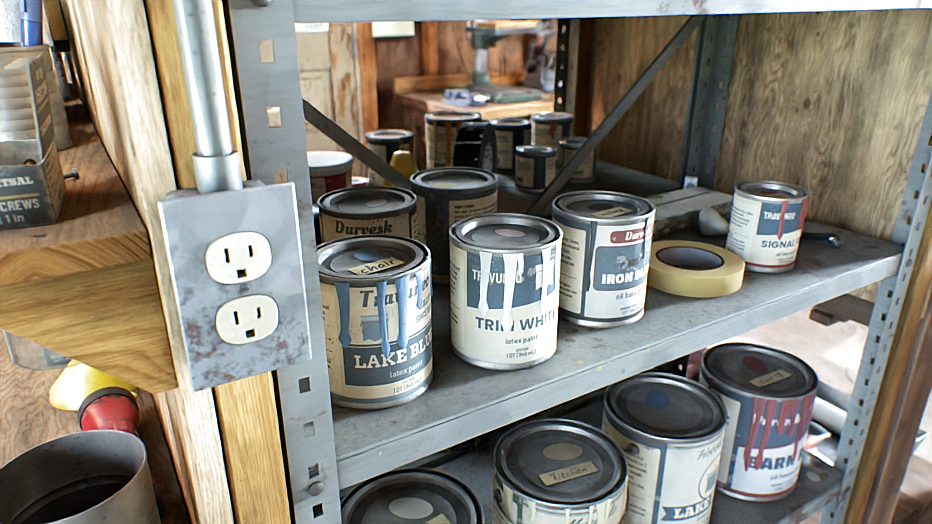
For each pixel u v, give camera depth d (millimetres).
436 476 801
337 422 553
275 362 395
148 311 397
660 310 750
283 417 468
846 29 999
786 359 1068
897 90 956
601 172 1339
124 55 339
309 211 429
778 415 968
